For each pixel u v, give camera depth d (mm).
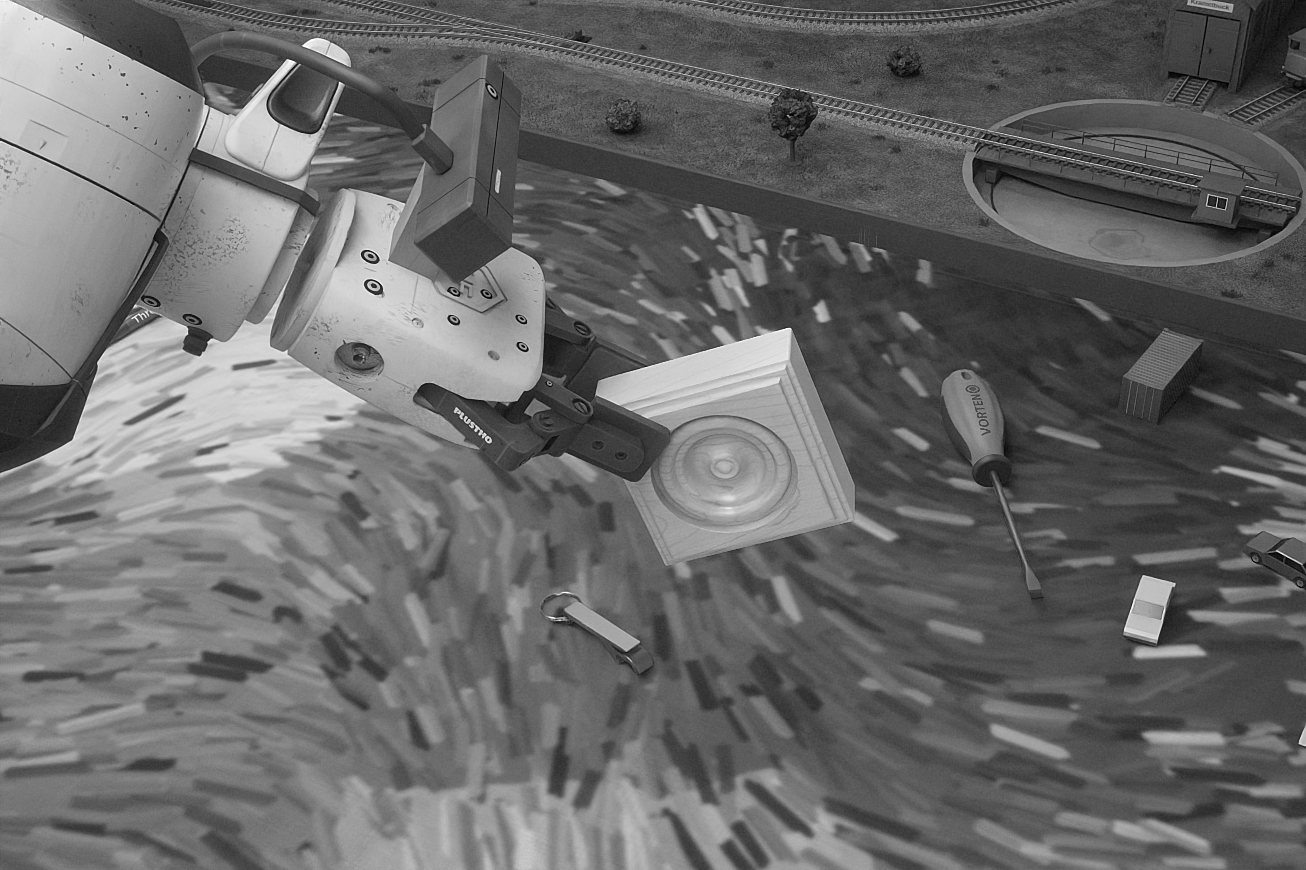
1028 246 1425
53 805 961
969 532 1114
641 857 919
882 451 1182
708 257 1383
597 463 808
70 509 1162
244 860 927
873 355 1270
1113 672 1013
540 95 1667
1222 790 941
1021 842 918
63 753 991
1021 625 1046
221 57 1746
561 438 779
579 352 825
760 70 1692
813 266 1367
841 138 1579
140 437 1222
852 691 1008
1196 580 1071
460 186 694
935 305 1318
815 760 968
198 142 718
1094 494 1139
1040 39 1725
